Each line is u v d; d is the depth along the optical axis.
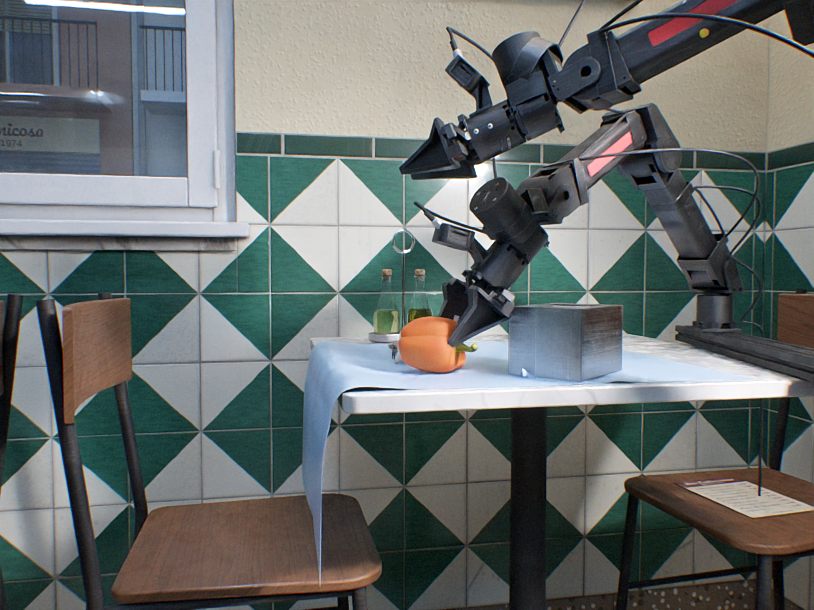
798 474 1.662
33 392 1.446
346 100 1.546
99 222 1.401
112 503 1.488
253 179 1.514
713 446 1.768
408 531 1.620
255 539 1.112
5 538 1.449
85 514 0.914
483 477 1.650
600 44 0.768
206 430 1.520
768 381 0.875
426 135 1.586
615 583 1.731
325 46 1.532
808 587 1.634
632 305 1.706
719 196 1.739
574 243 1.668
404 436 1.608
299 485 1.565
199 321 1.506
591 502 1.708
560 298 1.668
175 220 1.519
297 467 1.562
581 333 0.852
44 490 1.459
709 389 0.858
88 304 1.080
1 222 1.365
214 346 1.514
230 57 1.526
